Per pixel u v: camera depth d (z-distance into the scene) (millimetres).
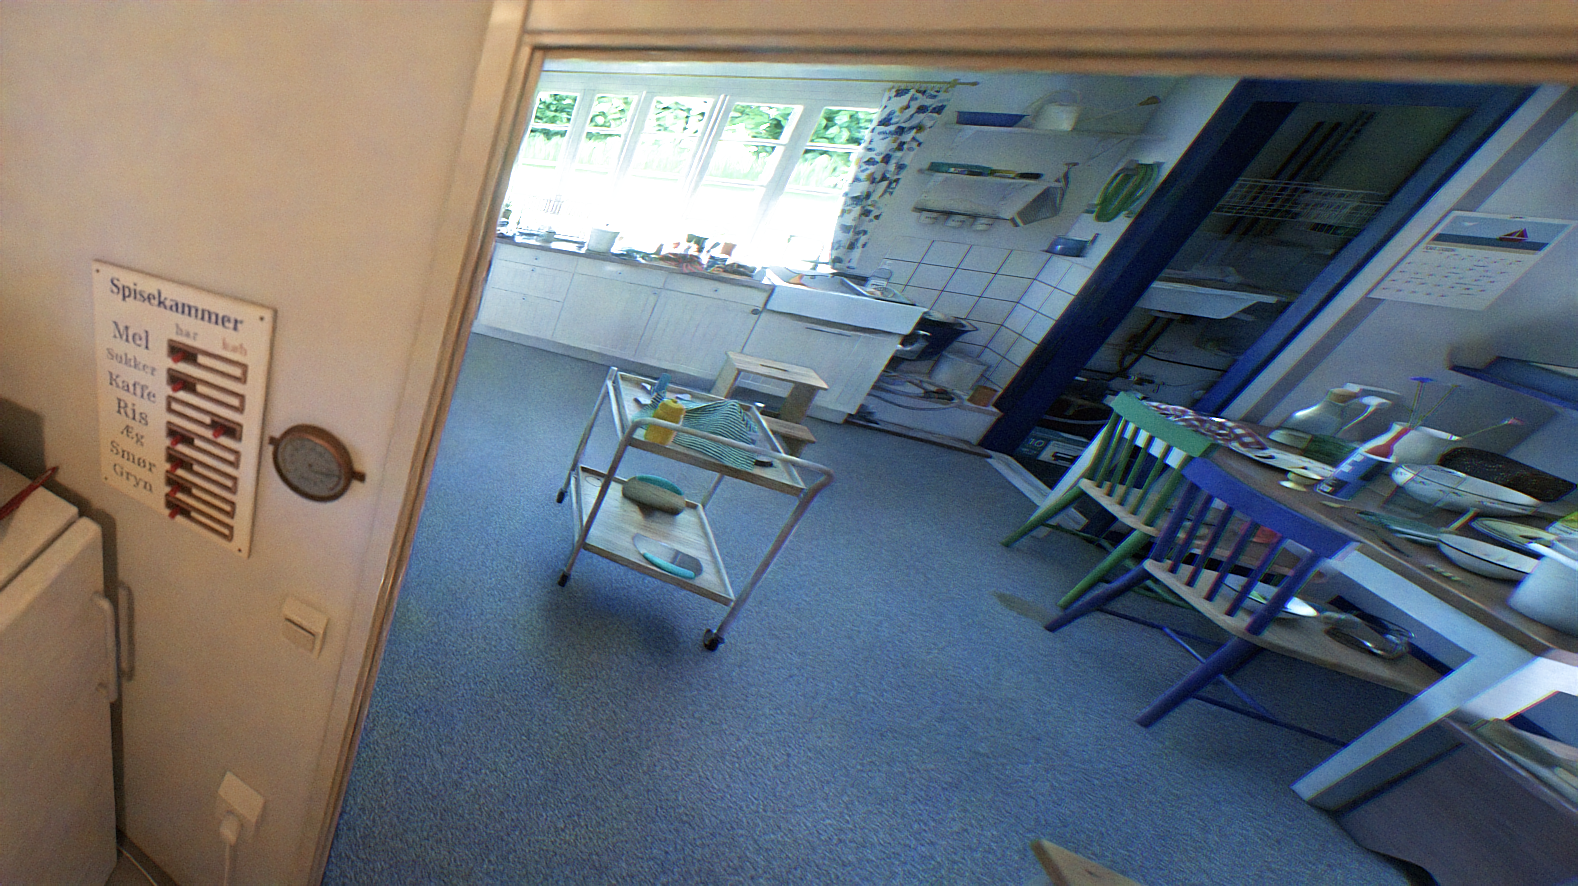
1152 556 1878
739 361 3025
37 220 846
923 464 3003
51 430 1017
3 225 897
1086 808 1577
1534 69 264
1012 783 1628
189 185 668
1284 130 2549
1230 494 1680
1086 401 2989
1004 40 319
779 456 1639
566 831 1491
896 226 3341
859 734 1738
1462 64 272
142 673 1124
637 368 3827
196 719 1065
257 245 643
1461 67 273
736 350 3457
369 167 542
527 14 427
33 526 896
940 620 2122
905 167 3188
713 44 384
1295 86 2242
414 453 605
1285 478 1855
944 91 3024
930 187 3218
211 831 1181
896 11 329
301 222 602
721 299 3425
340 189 566
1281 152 2570
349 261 586
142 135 683
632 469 2887
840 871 1433
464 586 2195
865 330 3111
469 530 2465
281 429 713
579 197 4078
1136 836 1521
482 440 3076
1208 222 2731
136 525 965
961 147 3111
